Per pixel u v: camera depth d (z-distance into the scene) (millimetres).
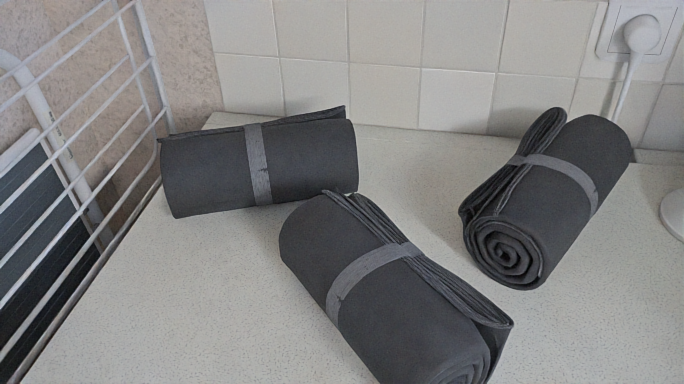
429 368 442
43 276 818
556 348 554
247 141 671
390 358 464
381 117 842
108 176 721
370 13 743
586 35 706
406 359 455
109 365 556
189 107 910
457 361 446
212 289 624
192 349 566
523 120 798
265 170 661
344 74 808
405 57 773
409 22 740
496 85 772
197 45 833
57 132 844
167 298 616
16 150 761
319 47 789
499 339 482
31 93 798
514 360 546
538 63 740
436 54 761
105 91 924
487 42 736
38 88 805
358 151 807
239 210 720
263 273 639
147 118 866
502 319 478
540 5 693
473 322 501
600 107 762
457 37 740
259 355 558
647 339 560
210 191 661
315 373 541
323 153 669
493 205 580
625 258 639
